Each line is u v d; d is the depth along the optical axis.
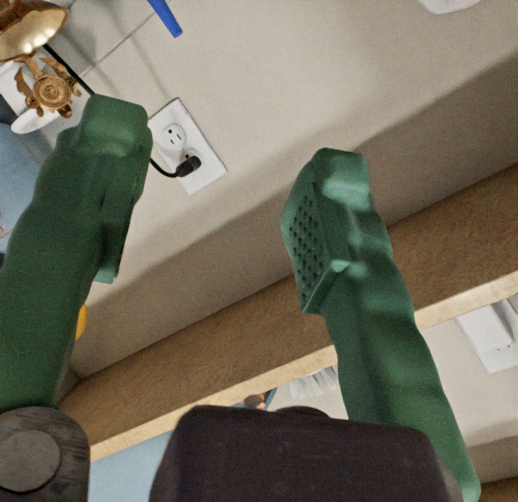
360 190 0.158
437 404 0.120
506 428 0.789
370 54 0.664
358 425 0.069
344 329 0.140
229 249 0.821
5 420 0.090
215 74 0.730
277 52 0.696
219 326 0.781
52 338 0.106
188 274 0.859
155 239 0.854
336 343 0.143
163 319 0.906
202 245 0.832
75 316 0.112
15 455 0.087
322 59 0.683
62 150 0.142
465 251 0.516
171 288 0.879
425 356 0.129
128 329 0.937
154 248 0.861
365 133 0.699
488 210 0.574
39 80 0.591
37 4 0.521
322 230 0.148
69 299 0.112
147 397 0.689
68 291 0.113
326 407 0.871
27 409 0.093
